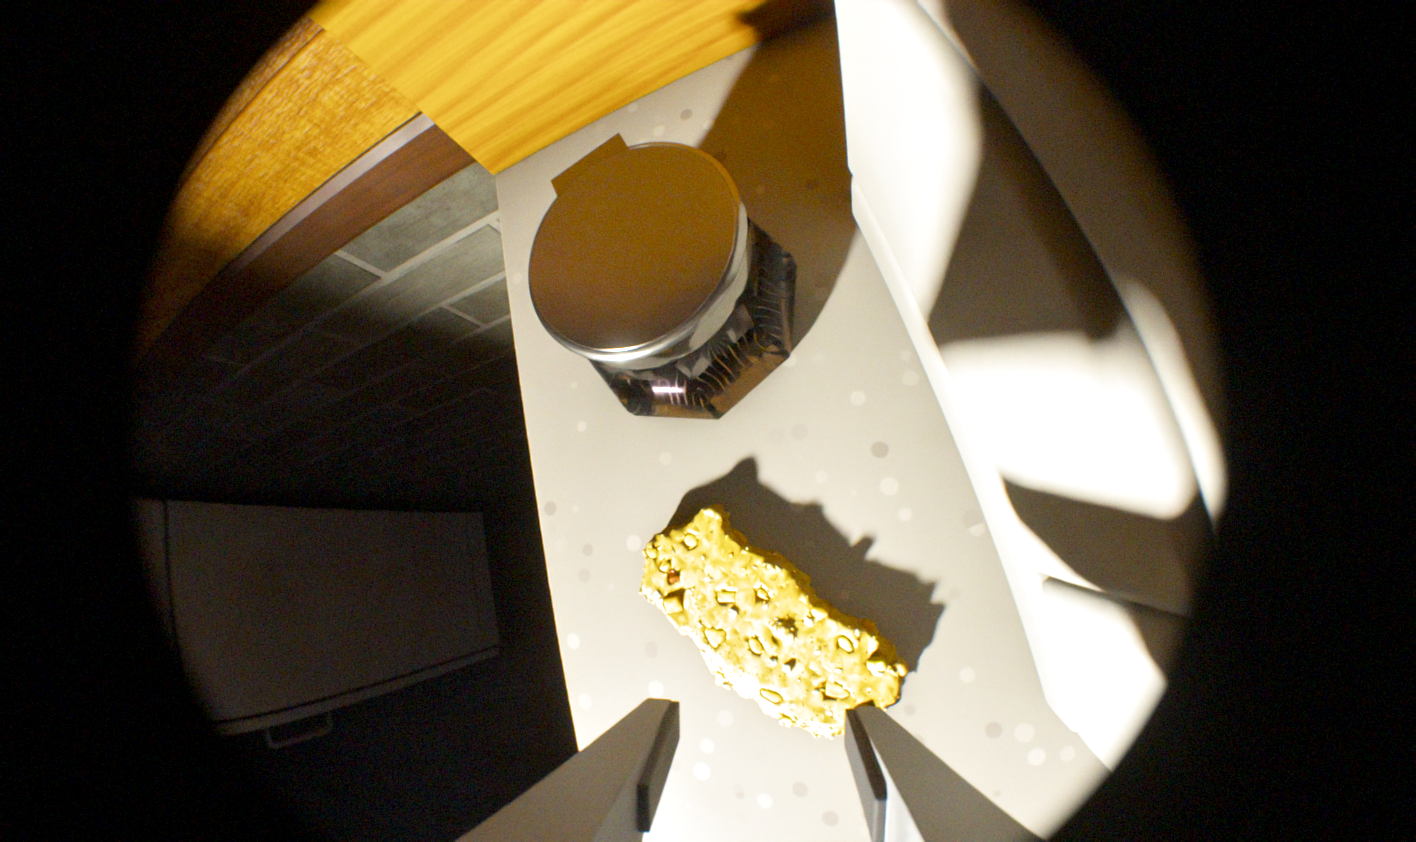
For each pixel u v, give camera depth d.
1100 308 0.057
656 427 0.200
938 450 0.161
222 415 0.477
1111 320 0.056
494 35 0.184
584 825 0.056
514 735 1.184
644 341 0.135
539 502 0.213
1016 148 0.063
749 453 0.184
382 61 0.180
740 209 0.132
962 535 0.154
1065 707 0.114
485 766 1.199
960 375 0.123
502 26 0.181
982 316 0.094
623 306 0.139
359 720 1.381
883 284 0.177
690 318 0.131
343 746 1.392
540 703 1.174
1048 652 0.119
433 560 1.049
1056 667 0.117
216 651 0.592
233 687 0.596
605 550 0.198
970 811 0.055
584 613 0.197
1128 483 0.060
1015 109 0.055
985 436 0.119
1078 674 0.097
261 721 0.617
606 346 0.139
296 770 1.466
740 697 0.170
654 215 0.141
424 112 0.211
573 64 0.207
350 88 0.203
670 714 0.099
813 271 0.187
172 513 0.591
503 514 1.306
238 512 0.693
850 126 0.132
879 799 0.068
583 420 0.213
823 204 0.190
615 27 0.194
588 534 0.202
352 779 1.360
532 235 0.242
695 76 0.224
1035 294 0.070
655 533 0.192
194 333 0.324
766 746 0.164
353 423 0.588
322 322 0.376
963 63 0.068
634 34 0.199
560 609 0.201
